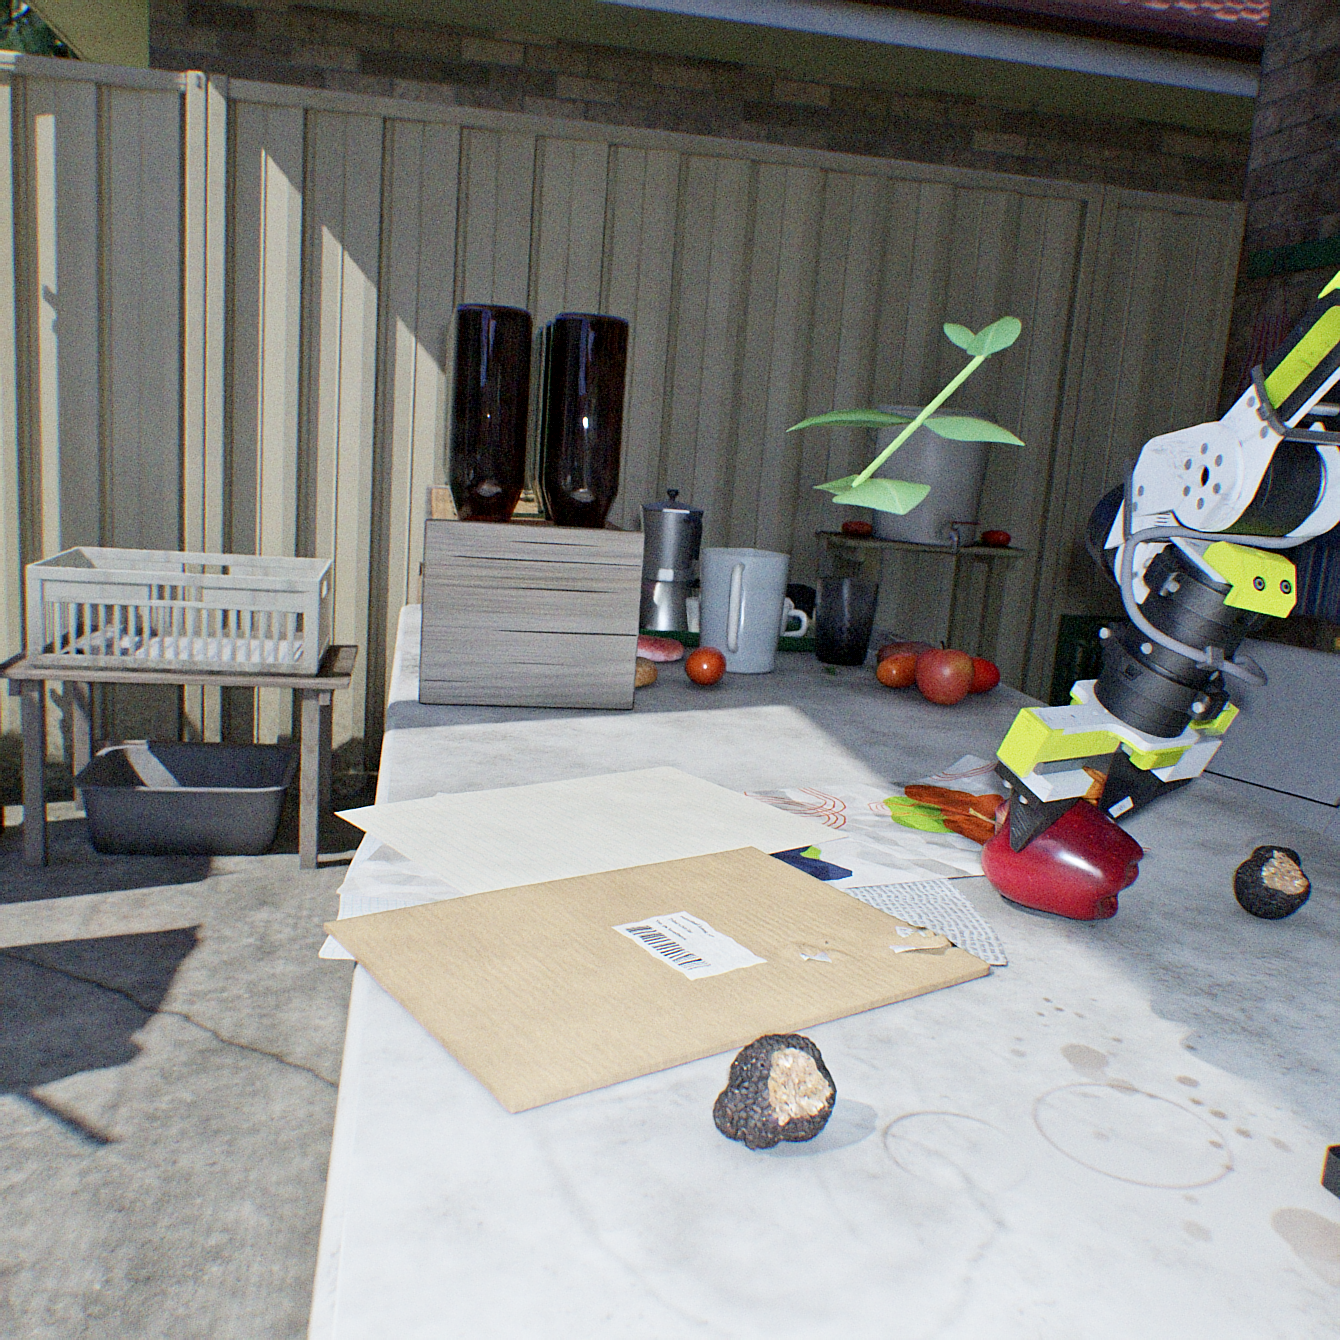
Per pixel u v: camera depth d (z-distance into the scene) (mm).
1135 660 693
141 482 3187
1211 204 3559
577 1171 474
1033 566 3686
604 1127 506
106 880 2699
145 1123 1811
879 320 3480
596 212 3257
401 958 637
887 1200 470
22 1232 1556
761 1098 488
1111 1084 571
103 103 3020
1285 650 1432
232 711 3350
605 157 3234
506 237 3234
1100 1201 480
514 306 3264
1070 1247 450
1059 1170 499
